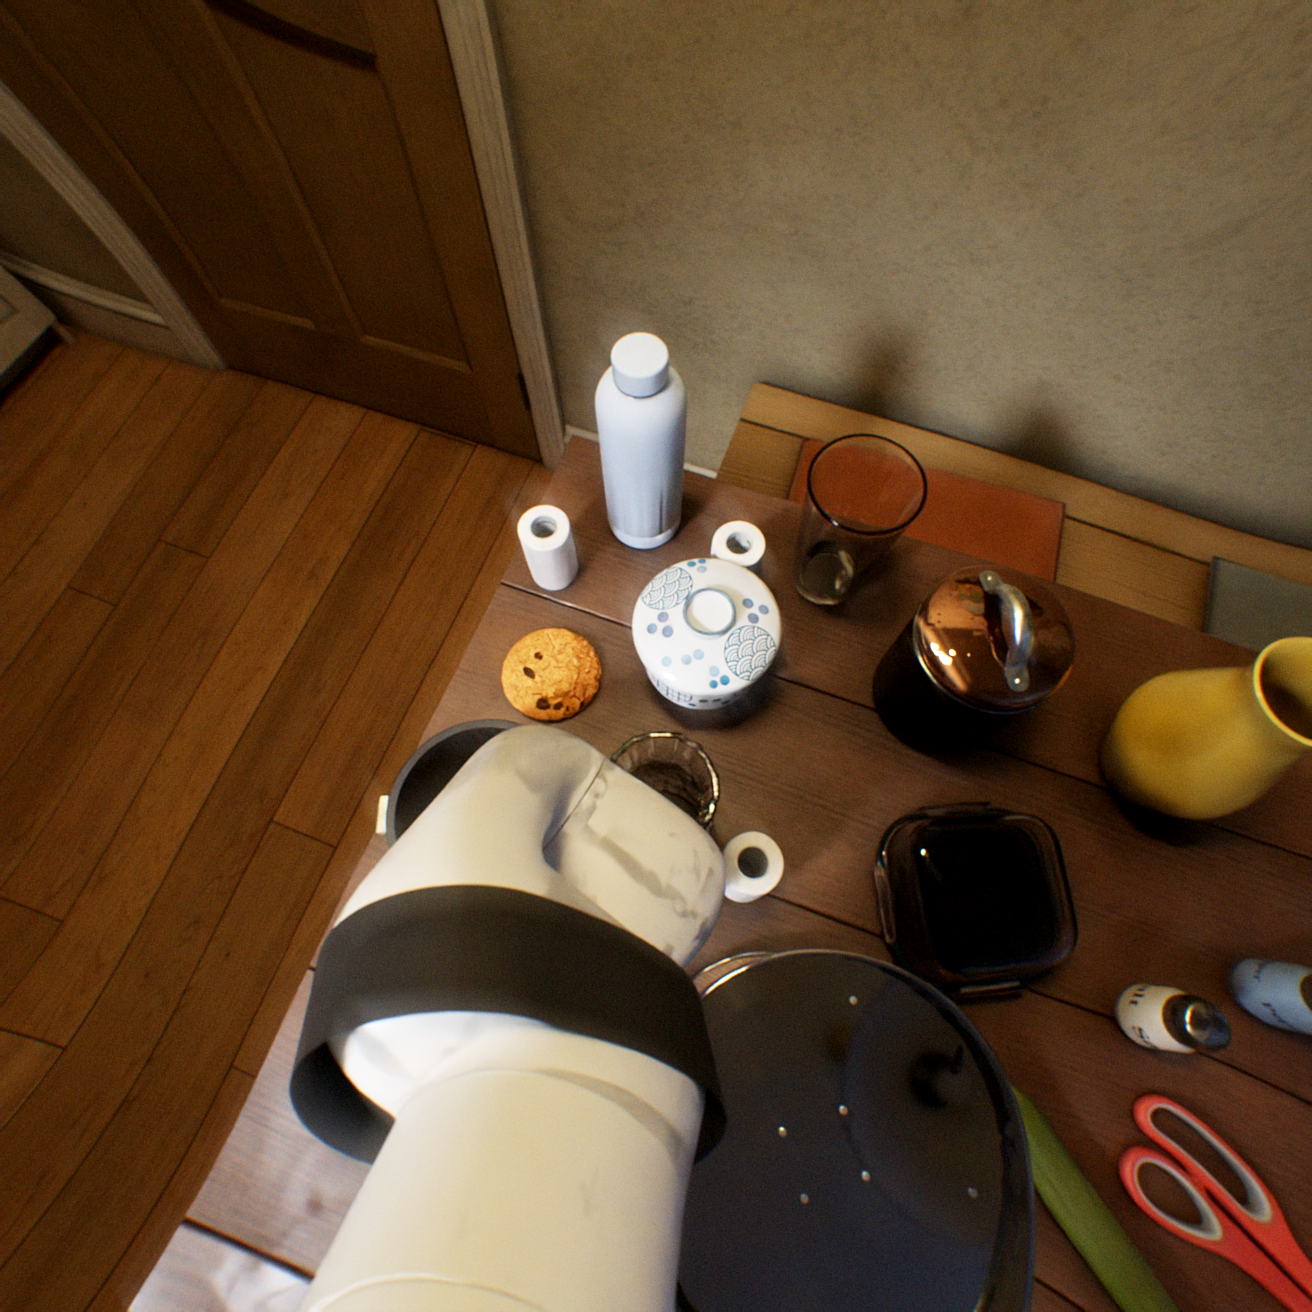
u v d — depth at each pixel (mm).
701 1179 350
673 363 1227
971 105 735
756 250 983
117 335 1765
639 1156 172
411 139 1006
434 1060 190
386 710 1449
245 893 1327
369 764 1411
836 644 677
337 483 1637
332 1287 140
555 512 642
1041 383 1002
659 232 1012
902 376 1083
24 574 1568
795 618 686
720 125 845
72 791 1395
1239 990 553
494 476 1640
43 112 1254
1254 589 988
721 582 597
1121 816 618
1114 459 1068
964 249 873
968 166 786
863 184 848
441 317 1347
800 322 1063
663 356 527
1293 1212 525
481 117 924
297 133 1077
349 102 999
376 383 1598
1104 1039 556
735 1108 362
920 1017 375
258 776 1405
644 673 669
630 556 712
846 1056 369
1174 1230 509
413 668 1479
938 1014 375
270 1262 513
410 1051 190
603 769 310
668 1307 156
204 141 1160
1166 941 581
